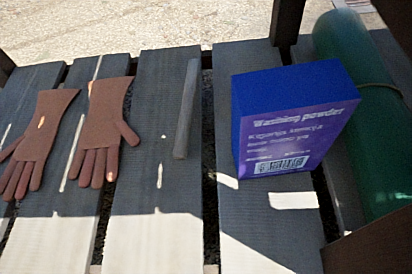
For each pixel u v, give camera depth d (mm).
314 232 395
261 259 385
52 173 510
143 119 556
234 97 317
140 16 1098
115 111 563
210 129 744
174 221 430
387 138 356
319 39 548
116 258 410
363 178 371
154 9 1113
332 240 551
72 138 550
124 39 1023
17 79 688
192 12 1059
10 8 1299
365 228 243
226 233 410
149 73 630
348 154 422
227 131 512
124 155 513
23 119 601
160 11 1099
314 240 389
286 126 311
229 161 476
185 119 493
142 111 569
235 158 436
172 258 400
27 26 1190
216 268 403
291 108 281
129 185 476
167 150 507
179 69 625
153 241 417
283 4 530
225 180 457
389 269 209
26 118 601
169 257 402
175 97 579
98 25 1103
